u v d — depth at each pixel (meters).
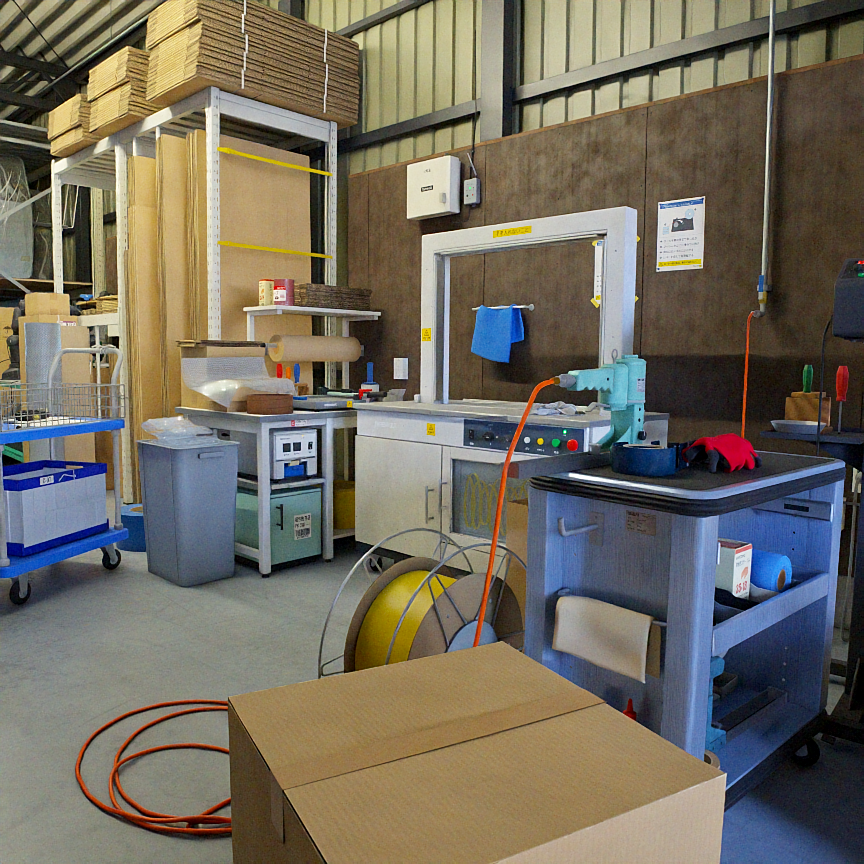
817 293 2.764
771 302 2.883
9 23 6.471
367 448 3.383
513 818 0.819
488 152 3.800
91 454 5.157
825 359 2.760
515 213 3.708
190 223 4.239
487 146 3.802
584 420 2.598
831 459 1.768
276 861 0.913
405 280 4.273
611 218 2.744
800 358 2.822
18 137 6.903
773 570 1.629
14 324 6.287
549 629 1.608
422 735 1.000
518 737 1.001
